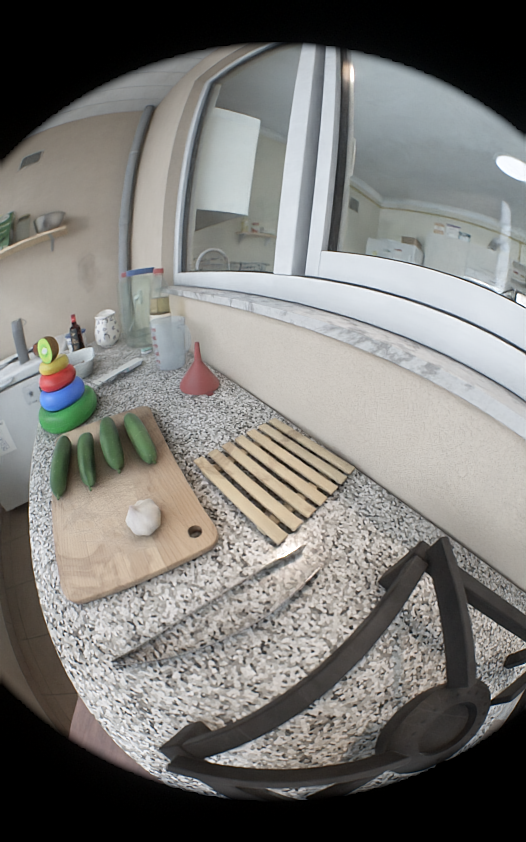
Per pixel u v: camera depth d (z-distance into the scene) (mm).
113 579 176
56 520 207
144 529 215
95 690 63
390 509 311
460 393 202
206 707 92
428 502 298
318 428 434
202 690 109
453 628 92
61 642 92
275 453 377
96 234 939
